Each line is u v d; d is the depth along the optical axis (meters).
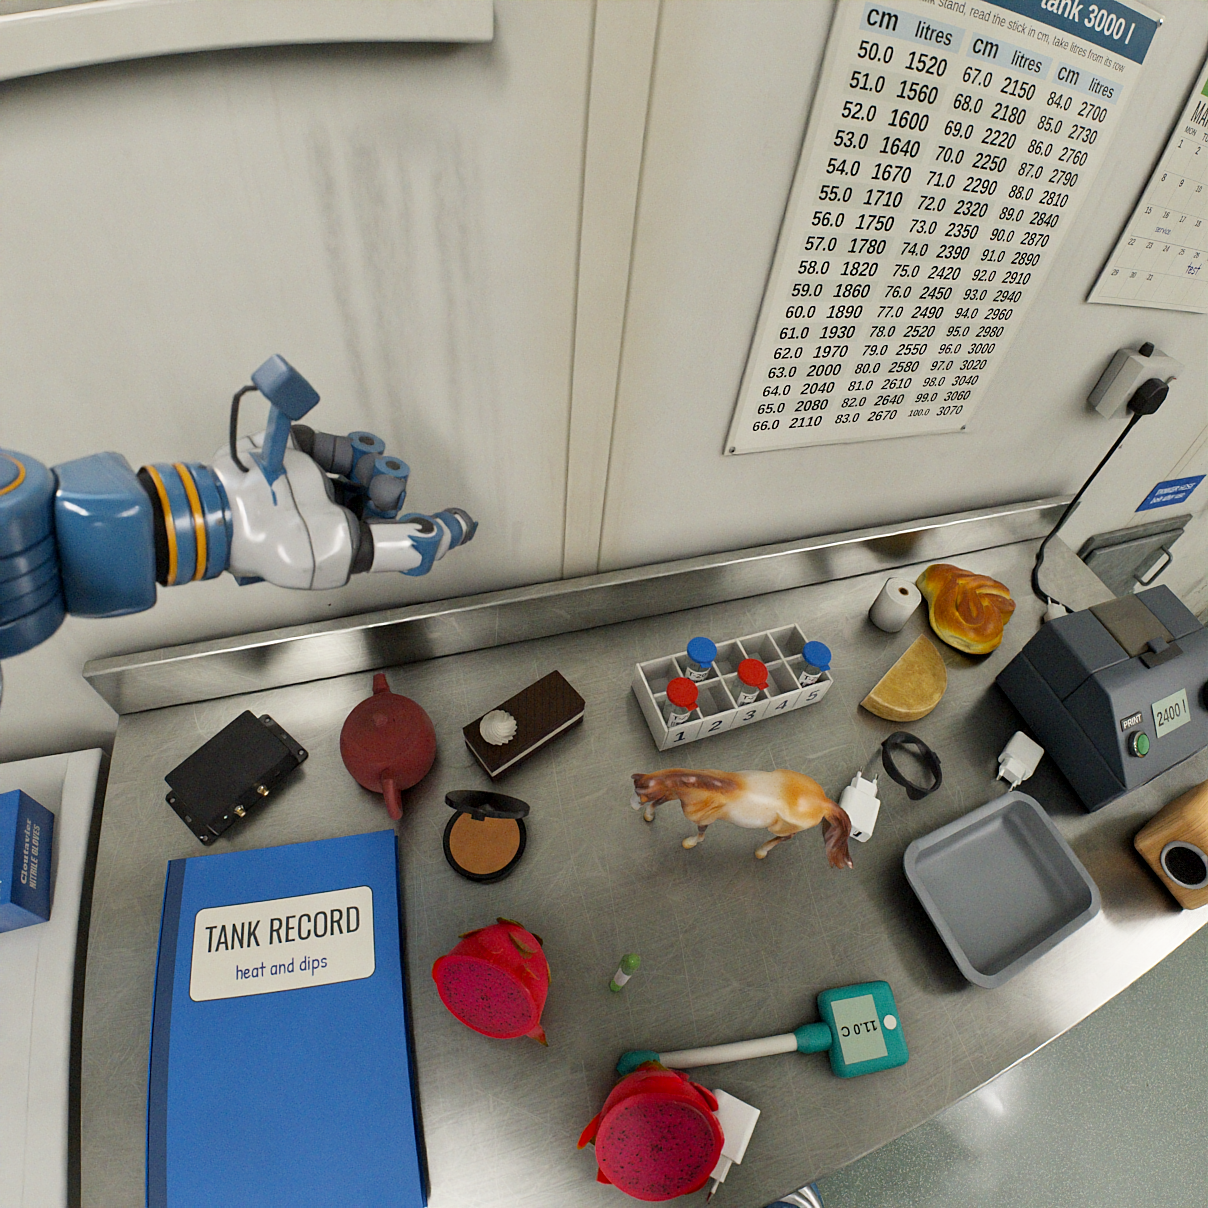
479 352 0.495
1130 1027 1.238
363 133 0.356
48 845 0.545
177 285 0.380
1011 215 0.541
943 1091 0.466
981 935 0.559
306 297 0.418
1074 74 0.446
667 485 0.678
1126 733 0.617
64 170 0.305
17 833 0.500
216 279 0.387
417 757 0.580
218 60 0.299
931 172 0.487
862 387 0.652
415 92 0.348
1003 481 0.896
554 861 0.576
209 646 0.595
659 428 0.615
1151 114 0.497
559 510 0.654
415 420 0.521
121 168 0.318
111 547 0.235
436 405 0.517
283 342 0.435
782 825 0.520
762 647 0.751
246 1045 0.423
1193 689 0.662
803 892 0.579
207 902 0.490
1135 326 0.727
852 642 0.799
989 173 0.501
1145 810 0.668
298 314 0.425
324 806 0.582
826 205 0.484
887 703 0.708
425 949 0.510
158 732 0.606
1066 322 0.682
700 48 0.377
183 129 0.318
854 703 0.735
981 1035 0.499
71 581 0.235
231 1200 0.350
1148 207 0.575
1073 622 0.687
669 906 0.559
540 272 0.462
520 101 0.371
